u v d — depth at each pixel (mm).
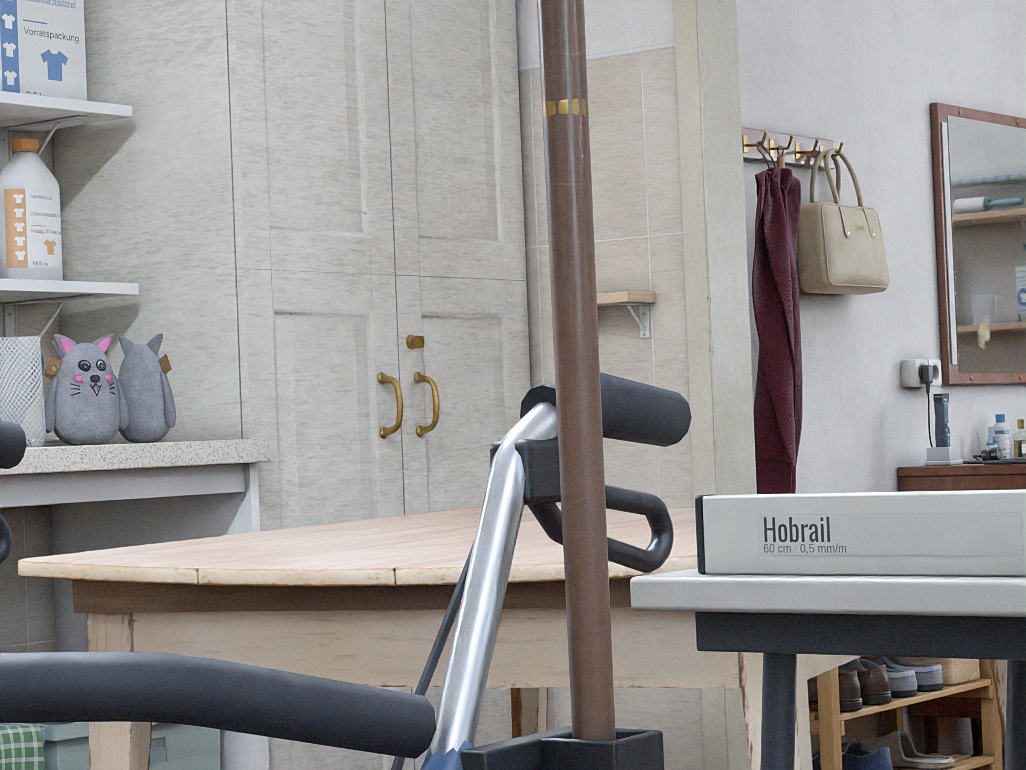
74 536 4133
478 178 4440
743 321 4387
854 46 5808
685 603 1507
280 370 3998
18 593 4103
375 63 4218
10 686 1036
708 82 4328
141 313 4074
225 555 2688
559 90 1187
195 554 2702
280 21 4028
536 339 4548
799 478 5511
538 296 4544
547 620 2437
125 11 4092
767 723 1541
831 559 1464
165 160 4036
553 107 1188
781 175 5313
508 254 4501
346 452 4113
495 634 1198
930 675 5365
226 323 3953
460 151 4401
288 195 4024
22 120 4025
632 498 1317
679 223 4349
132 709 1042
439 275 4334
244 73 3950
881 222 5877
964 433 6182
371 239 4188
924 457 6002
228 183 3947
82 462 3553
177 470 3765
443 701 1180
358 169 4181
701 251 4308
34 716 1042
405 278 4257
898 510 1435
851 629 1470
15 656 1046
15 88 3953
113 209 4114
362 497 4142
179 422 4021
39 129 4147
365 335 4176
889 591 1420
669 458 4366
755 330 5387
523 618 2447
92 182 4145
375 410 4178
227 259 3950
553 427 1248
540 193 4539
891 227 5917
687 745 4348
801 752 2345
